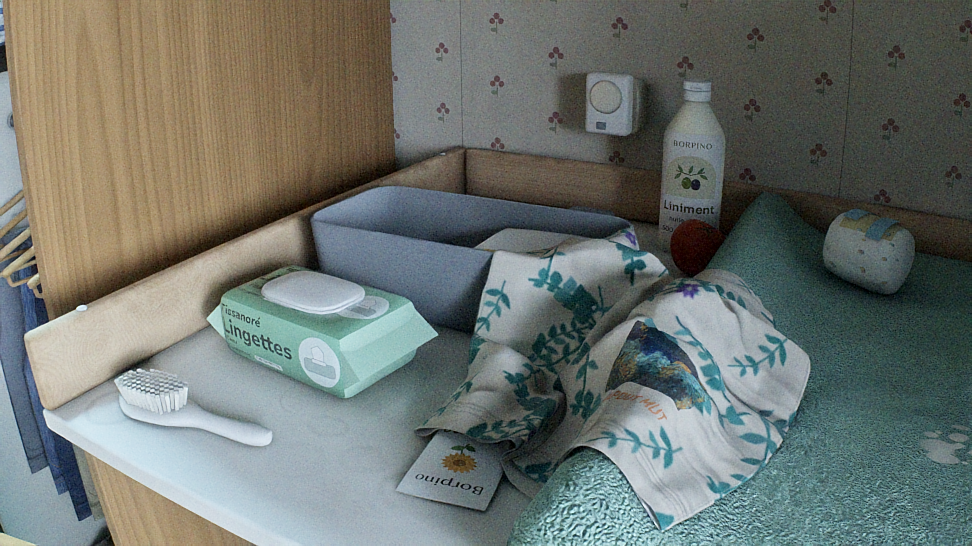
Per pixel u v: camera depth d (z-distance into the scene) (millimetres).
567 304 628
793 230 813
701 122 831
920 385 528
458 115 1110
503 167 1069
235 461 518
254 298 635
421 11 1082
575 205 1034
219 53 825
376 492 489
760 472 445
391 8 1104
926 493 407
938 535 370
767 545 383
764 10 852
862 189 863
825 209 867
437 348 680
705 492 410
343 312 607
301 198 1000
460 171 1095
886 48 792
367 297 634
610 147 1014
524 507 473
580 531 358
